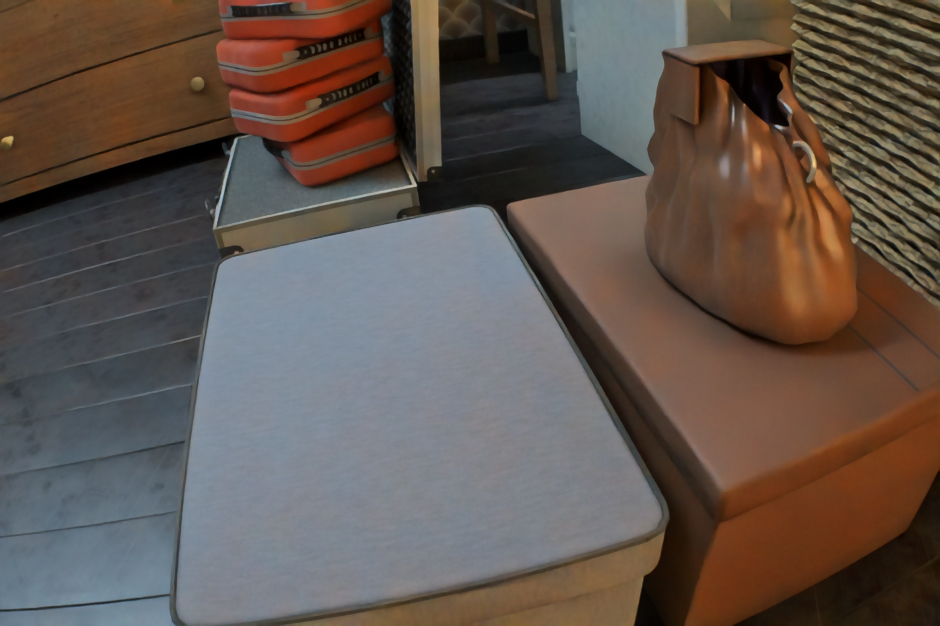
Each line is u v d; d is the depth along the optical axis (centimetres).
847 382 38.4
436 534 33.7
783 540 40.0
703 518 37.5
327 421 42.0
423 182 122.0
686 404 39.4
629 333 45.9
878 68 50.0
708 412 38.5
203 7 130.0
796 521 39.1
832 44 55.7
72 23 123.3
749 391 39.4
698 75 40.5
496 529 33.6
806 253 39.2
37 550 58.4
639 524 32.5
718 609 42.9
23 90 127.3
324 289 55.3
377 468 38.2
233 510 36.3
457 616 32.3
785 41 97.8
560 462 36.9
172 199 132.9
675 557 42.8
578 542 32.2
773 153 39.0
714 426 37.5
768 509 36.9
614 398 49.0
